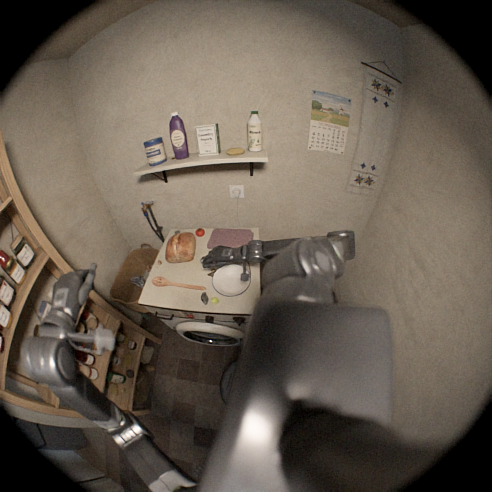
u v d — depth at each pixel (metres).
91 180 0.803
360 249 1.153
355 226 1.089
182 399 0.930
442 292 0.366
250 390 0.100
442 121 0.199
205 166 0.844
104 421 0.103
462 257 0.264
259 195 0.972
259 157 0.628
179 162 0.660
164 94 0.527
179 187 0.938
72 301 0.166
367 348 0.111
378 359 0.100
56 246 0.560
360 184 0.833
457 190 0.258
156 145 0.620
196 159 0.664
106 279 1.023
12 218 0.210
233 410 0.089
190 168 0.850
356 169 0.772
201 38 0.312
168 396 0.932
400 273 0.692
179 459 0.489
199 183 0.921
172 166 0.651
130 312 1.283
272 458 0.053
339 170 0.805
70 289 0.174
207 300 0.688
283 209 1.035
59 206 0.560
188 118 0.641
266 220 1.105
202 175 0.884
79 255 0.758
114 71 0.337
